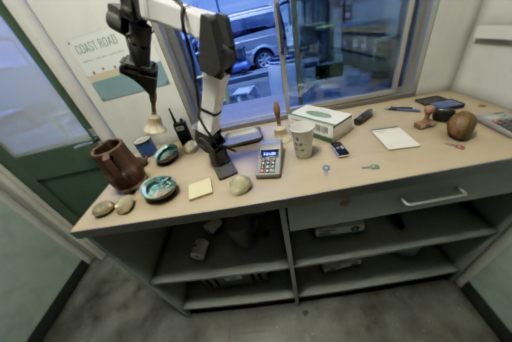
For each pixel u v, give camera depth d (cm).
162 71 79.2
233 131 89.8
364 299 106.5
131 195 69.0
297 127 65.5
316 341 96.2
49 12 65.0
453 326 89.1
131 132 95.2
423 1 71.0
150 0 42.7
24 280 116.5
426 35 75.0
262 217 107.7
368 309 102.4
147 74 58.1
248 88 226.8
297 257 85.9
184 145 86.6
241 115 104.8
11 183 111.1
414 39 78.9
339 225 86.4
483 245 82.8
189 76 87.6
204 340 105.4
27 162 107.5
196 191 61.9
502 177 54.3
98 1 64.2
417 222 86.8
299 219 61.1
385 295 105.8
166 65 78.1
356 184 52.5
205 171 71.9
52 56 72.9
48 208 128.1
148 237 93.7
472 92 78.8
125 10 44.6
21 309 112.1
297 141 62.0
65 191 124.0
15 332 107.2
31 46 74.1
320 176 57.9
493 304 83.2
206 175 69.7
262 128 91.5
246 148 79.5
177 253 99.2
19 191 114.4
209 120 59.7
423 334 89.4
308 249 87.8
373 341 91.6
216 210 55.2
